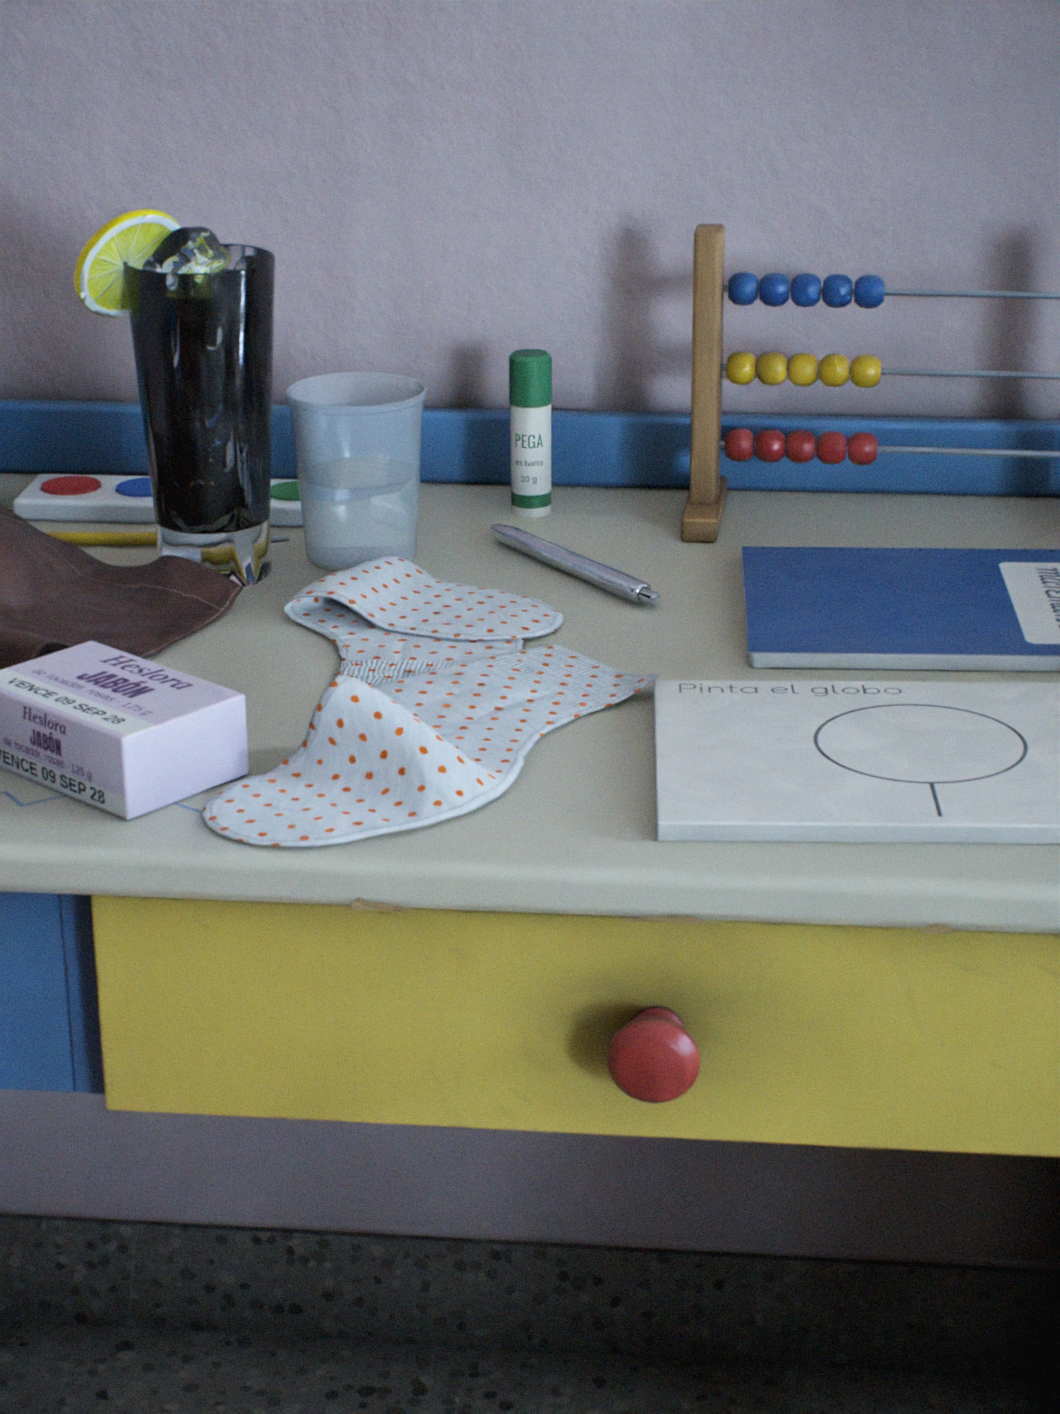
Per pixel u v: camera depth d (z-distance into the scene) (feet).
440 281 4.607
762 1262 5.232
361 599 3.963
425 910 3.237
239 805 3.316
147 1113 5.285
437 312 4.627
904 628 3.860
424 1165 5.257
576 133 4.488
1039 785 3.312
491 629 3.898
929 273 4.507
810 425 4.550
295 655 3.854
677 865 3.161
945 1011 3.208
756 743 3.450
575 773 3.429
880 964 3.195
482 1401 5.210
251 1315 5.413
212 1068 3.351
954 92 4.394
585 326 4.607
